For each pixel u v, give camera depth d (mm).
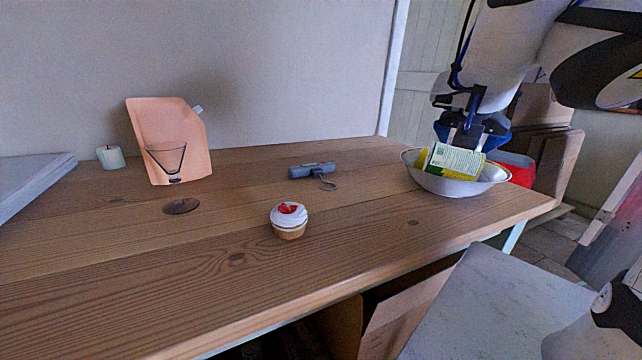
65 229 388
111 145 632
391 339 707
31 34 548
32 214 422
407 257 362
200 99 753
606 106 271
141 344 232
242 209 466
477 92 363
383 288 1024
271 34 765
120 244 361
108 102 658
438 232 423
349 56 914
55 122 628
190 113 526
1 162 549
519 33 285
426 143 1967
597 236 1217
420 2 1815
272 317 277
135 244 362
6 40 536
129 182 554
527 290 386
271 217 383
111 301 273
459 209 502
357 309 578
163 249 354
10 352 221
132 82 663
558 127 1754
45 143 636
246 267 329
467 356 289
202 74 728
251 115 843
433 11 1730
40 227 390
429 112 1894
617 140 1764
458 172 475
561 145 1606
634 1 250
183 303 274
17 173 499
